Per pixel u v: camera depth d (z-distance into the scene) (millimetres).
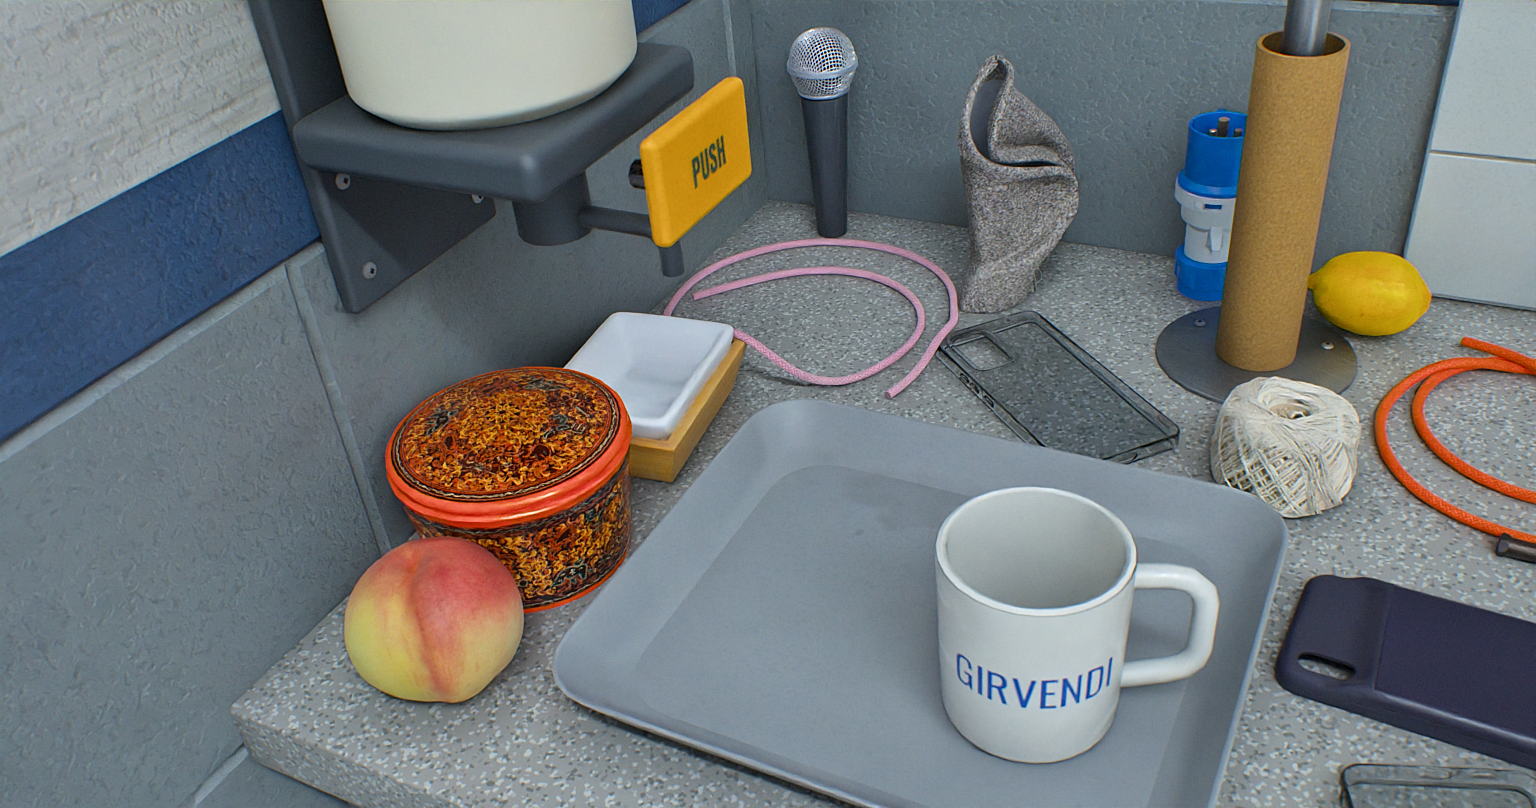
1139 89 881
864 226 1016
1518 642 588
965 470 734
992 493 576
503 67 539
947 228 1001
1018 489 577
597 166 842
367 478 708
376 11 529
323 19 599
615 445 666
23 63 491
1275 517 653
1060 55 893
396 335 705
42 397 525
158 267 562
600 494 662
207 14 558
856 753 584
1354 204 856
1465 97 781
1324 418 681
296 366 644
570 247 834
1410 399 771
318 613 694
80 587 559
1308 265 766
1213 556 666
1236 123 842
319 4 595
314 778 647
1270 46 725
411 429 689
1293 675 592
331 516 688
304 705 646
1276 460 672
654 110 608
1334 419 675
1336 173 850
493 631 609
